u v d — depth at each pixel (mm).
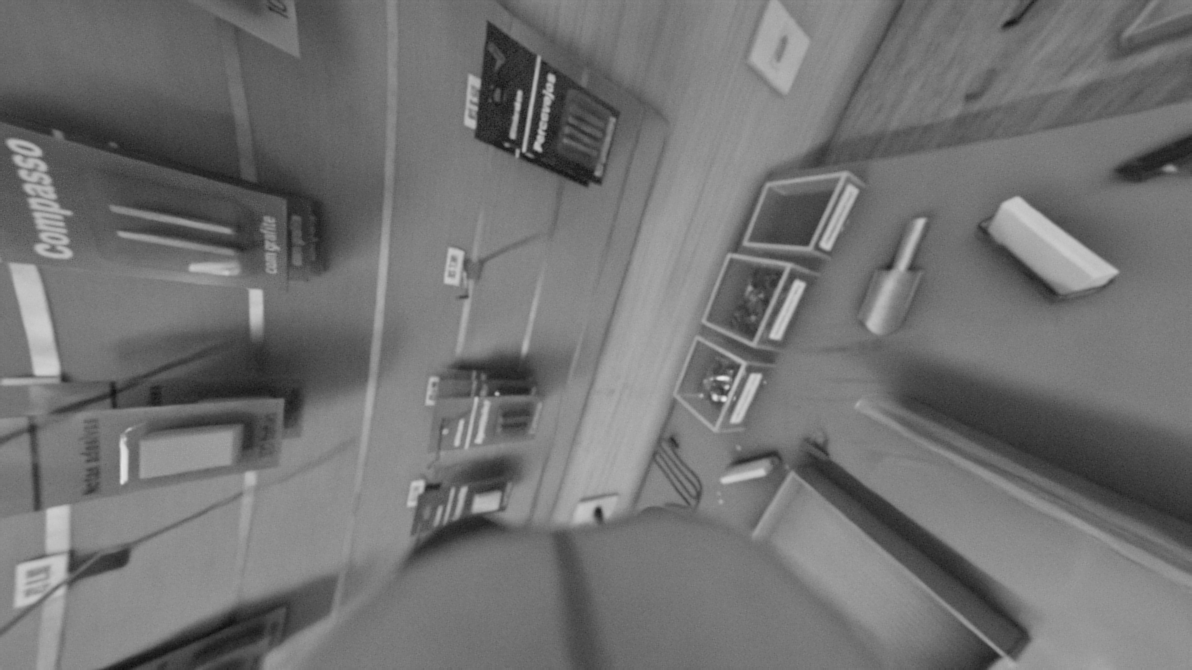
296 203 295
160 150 284
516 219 413
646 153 461
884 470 389
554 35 380
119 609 398
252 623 459
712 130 520
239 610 452
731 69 497
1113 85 403
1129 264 295
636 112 433
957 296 358
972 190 364
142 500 365
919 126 517
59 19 256
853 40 582
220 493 389
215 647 450
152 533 380
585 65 404
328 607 507
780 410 501
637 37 420
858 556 401
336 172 324
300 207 297
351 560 494
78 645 397
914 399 374
